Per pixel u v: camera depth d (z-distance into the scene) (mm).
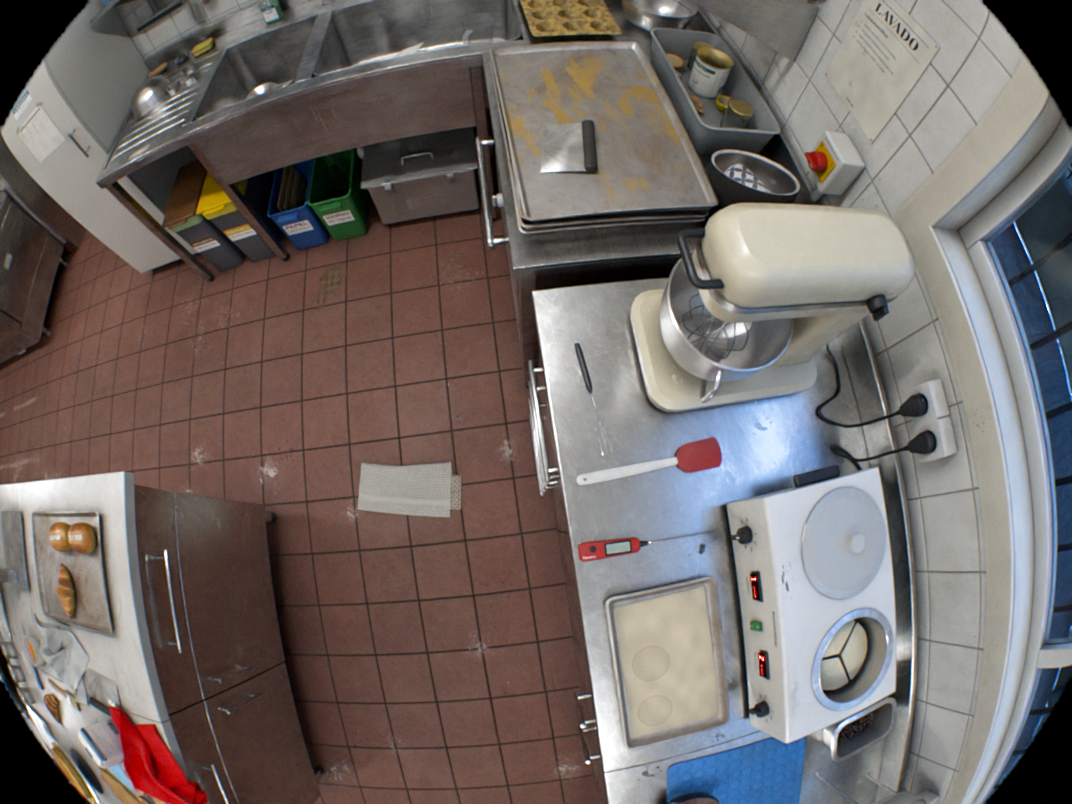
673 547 797
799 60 779
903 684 661
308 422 1757
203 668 937
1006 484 474
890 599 638
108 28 749
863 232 506
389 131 1349
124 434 1726
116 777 575
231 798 783
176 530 999
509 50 1013
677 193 906
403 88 1185
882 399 779
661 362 828
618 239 943
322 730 1454
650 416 854
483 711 1503
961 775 379
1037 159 319
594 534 802
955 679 528
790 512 679
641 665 742
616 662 730
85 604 718
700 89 1044
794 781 664
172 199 1491
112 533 771
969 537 563
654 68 1082
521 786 1421
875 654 641
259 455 1723
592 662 747
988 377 514
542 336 888
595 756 831
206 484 1685
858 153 711
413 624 1581
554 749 1466
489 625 1587
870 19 505
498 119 1028
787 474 829
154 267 1845
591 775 1436
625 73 1006
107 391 1777
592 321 897
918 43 425
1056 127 214
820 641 625
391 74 1117
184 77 1163
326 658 1534
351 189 1705
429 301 1883
